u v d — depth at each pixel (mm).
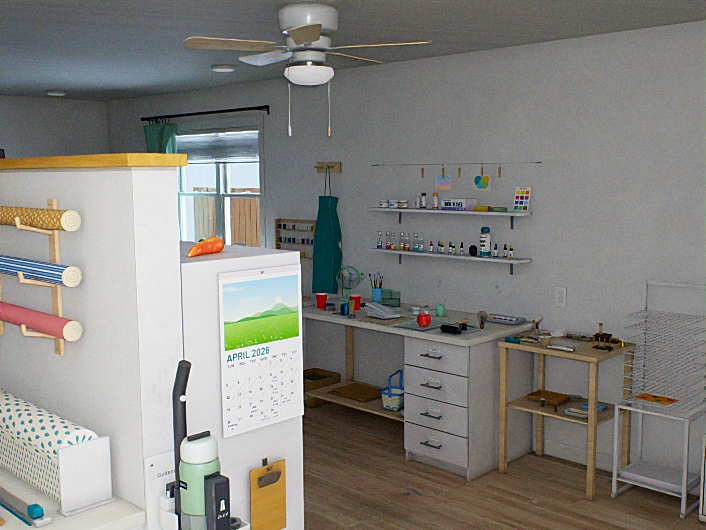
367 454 4812
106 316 1956
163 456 1919
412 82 5268
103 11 3608
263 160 6405
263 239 6491
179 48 4692
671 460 4253
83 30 4080
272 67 5572
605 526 3813
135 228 1831
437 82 5124
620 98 4275
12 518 1865
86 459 1917
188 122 7081
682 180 4081
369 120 5569
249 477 2146
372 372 5767
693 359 3884
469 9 3630
